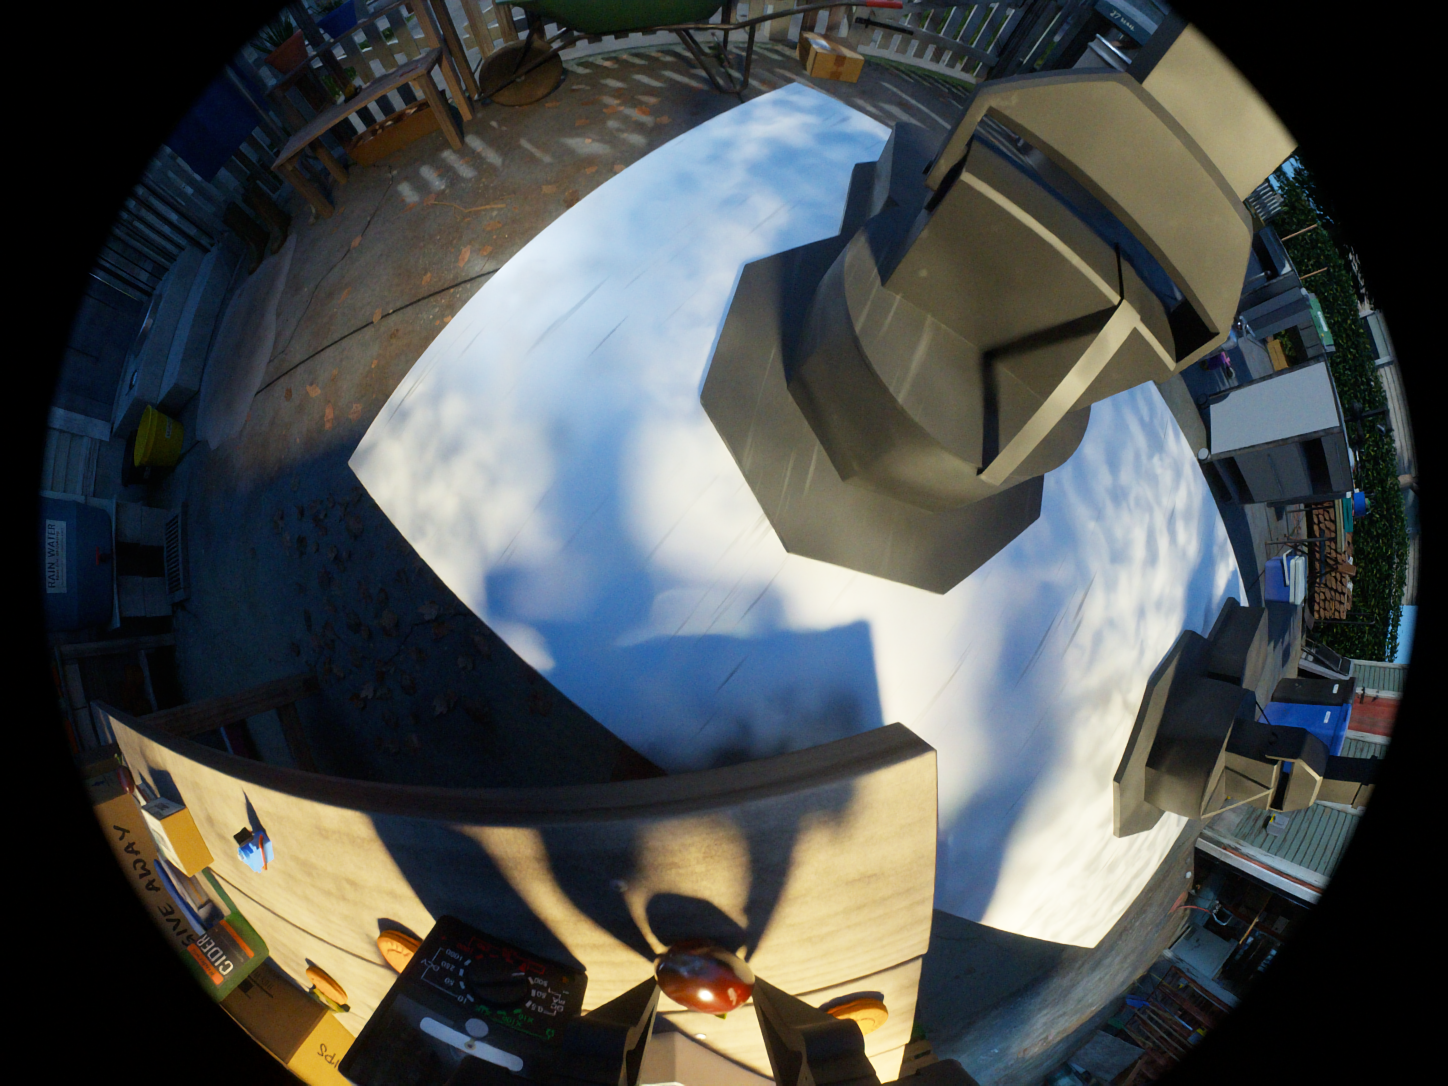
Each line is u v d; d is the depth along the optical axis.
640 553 0.197
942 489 0.159
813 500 0.194
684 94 1.008
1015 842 0.204
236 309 0.823
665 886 0.128
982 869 0.202
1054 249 0.071
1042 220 0.068
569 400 0.197
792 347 0.197
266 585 0.825
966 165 0.067
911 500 0.190
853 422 0.155
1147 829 0.207
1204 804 0.134
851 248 0.125
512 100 0.902
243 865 0.097
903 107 1.082
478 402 0.194
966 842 0.201
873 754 0.148
